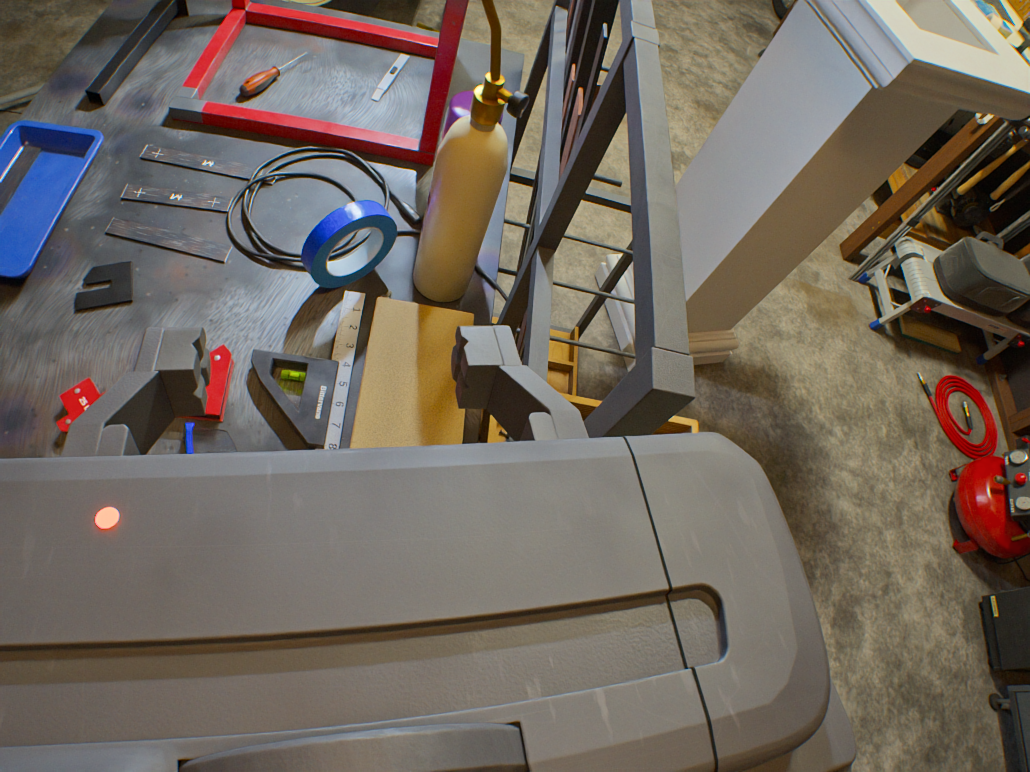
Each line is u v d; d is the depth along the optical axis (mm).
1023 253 2194
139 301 665
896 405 2166
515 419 159
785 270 1588
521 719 91
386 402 621
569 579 110
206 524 102
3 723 75
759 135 1274
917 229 2261
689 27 3015
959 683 1721
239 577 97
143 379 129
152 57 834
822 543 1815
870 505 1929
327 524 107
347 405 677
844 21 918
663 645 107
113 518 98
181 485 105
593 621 108
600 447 132
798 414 2012
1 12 1941
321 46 927
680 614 112
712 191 1464
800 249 1494
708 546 120
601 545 116
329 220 639
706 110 2671
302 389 671
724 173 1410
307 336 700
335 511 109
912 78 853
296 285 725
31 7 1987
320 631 95
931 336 2358
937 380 2301
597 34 612
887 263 2287
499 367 155
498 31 462
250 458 113
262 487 109
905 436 2111
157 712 82
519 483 121
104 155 737
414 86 932
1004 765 1632
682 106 2632
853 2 887
